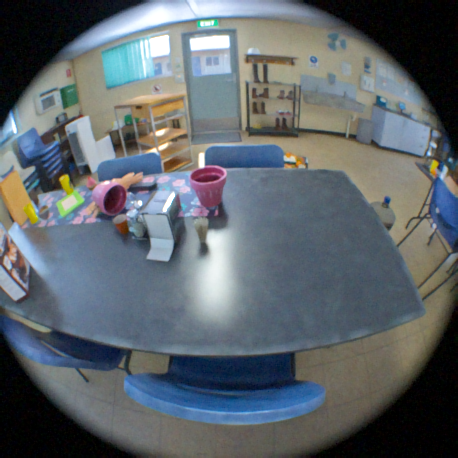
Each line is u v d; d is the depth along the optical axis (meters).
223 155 1.177
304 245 0.703
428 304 1.074
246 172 1.077
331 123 3.551
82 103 3.154
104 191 0.795
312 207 0.848
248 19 2.234
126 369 0.683
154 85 3.128
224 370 0.678
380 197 2.126
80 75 2.701
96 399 0.831
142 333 0.508
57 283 0.622
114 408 0.810
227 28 2.388
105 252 0.730
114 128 3.350
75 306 0.558
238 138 3.473
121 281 0.635
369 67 2.453
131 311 0.557
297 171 1.071
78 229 0.840
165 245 0.724
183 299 0.586
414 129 2.812
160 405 0.308
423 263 1.371
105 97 3.163
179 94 2.120
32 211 0.887
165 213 0.645
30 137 1.933
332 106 2.985
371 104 3.092
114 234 0.799
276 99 3.055
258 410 0.305
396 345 0.942
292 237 0.734
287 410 0.288
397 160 3.009
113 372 0.995
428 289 1.170
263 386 0.570
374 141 3.661
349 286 0.568
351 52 2.393
